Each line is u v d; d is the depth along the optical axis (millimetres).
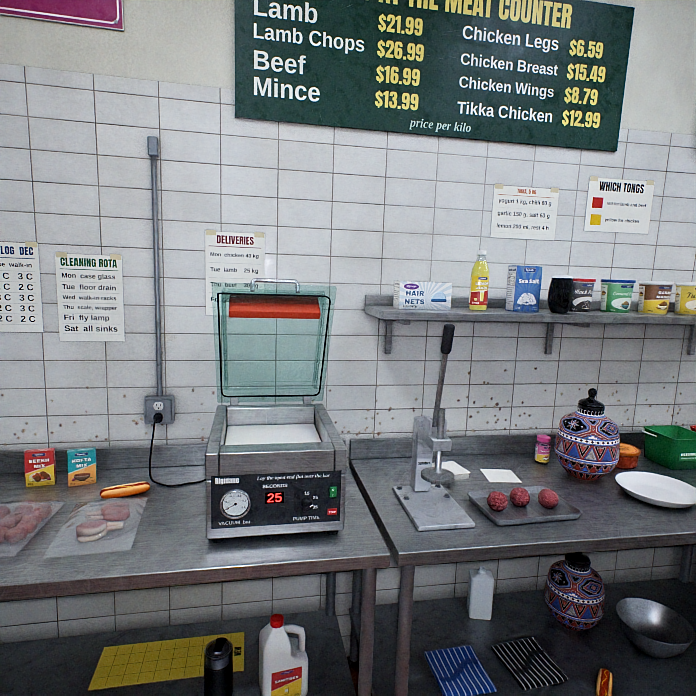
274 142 1779
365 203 1874
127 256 1747
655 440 2082
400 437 2053
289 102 1755
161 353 1810
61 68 1625
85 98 1648
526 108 1920
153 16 1651
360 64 1780
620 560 2364
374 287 1932
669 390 2266
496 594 2228
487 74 1872
